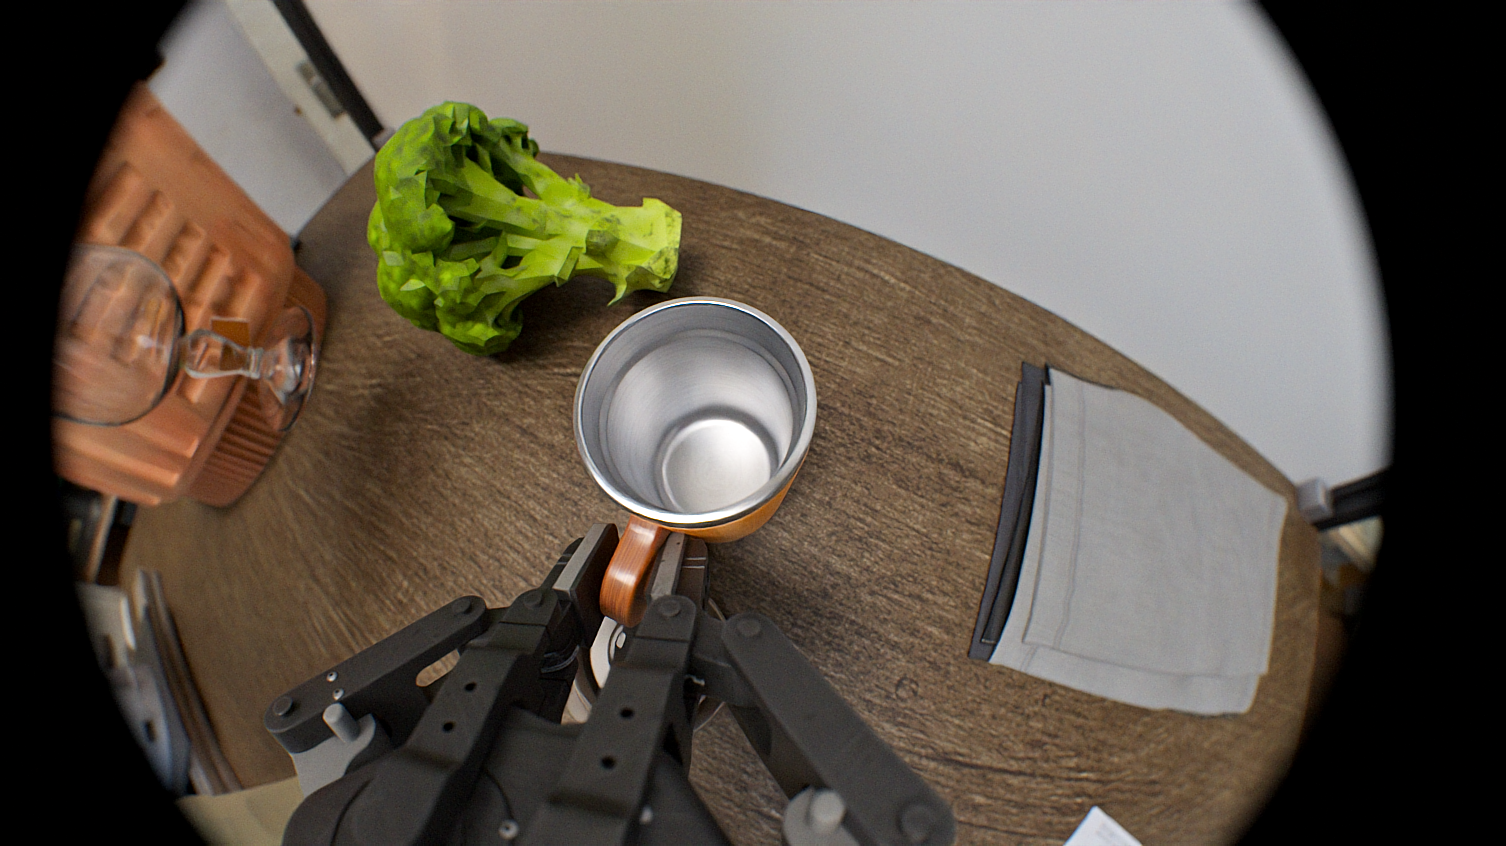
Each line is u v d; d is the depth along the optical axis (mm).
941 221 221
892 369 215
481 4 195
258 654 160
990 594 162
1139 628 132
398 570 186
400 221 123
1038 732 132
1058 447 176
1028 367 208
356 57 278
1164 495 157
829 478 194
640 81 229
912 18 128
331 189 666
